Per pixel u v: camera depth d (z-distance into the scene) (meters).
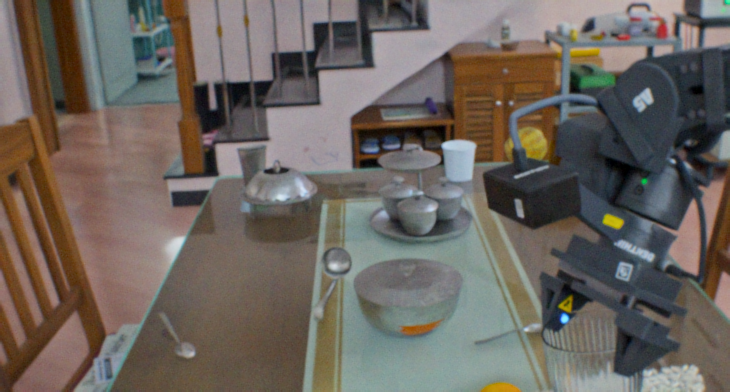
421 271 1.114
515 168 0.587
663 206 0.602
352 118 3.883
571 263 0.636
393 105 4.115
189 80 3.678
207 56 4.661
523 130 1.791
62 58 5.840
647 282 0.590
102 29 6.147
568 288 0.673
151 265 3.204
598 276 0.607
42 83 4.770
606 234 0.604
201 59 4.666
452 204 1.485
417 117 3.846
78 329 2.702
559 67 4.294
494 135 3.815
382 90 3.699
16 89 4.590
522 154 0.576
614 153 0.603
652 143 0.572
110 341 1.636
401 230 1.477
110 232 3.577
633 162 0.590
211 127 4.607
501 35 3.978
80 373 1.646
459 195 1.484
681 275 0.588
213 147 4.262
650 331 0.556
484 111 3.780
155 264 3.212
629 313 0.571
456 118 3.780
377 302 1.052
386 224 1.509
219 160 3.801
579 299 0.683
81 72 5.903
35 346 1.476
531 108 0.575
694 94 0.560
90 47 5.952
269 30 4.616
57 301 2.918
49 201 1.622
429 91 4.141
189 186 3.845
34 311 2.845
